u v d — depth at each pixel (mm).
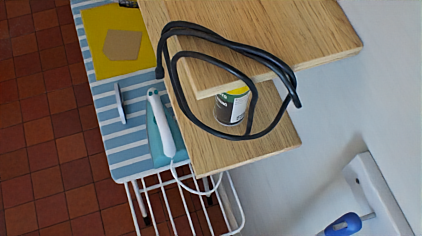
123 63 1360
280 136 791
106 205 2031
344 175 607
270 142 785
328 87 620
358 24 498
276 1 526
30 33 2490
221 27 506
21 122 2225
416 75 424
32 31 2496
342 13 519
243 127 798
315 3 525
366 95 525
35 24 2521
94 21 1435
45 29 2507
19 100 2286
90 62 1360
